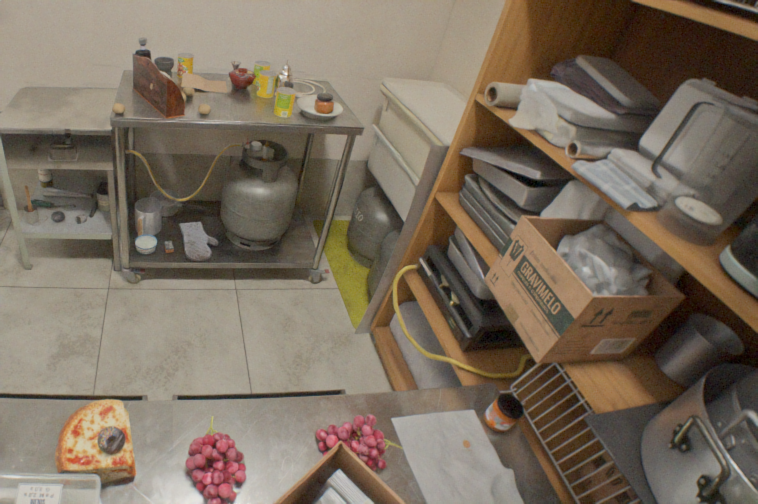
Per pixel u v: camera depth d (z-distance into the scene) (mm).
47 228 2173
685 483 631
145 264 2164
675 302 827
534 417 1227
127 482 861
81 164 1925
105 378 1814
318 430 944
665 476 672
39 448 902
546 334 924
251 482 876
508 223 1220
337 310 2200
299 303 2225
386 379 1882
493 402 989
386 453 936
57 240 2494
